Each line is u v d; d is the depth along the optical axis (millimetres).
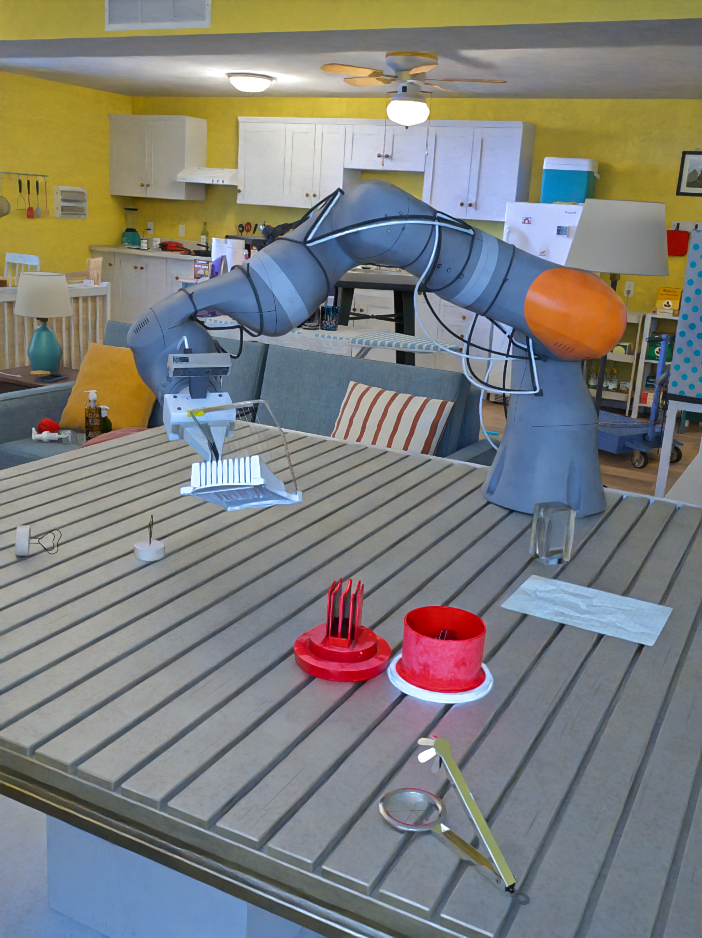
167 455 1970
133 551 1442
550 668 1145
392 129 7712
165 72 7308
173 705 1007
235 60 6430
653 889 776
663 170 7078
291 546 1495
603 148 7253
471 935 724
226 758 918
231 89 8151
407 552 1502
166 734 952
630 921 739
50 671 1061
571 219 6805
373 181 1524
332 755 934
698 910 755
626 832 846
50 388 4007
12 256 7900
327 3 3791
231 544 1493
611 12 3288
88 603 1241
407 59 5086
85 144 8888
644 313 7312
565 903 753
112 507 1627
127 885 1521
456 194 7569
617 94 6884
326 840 809
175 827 845
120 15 4295
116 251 8996
